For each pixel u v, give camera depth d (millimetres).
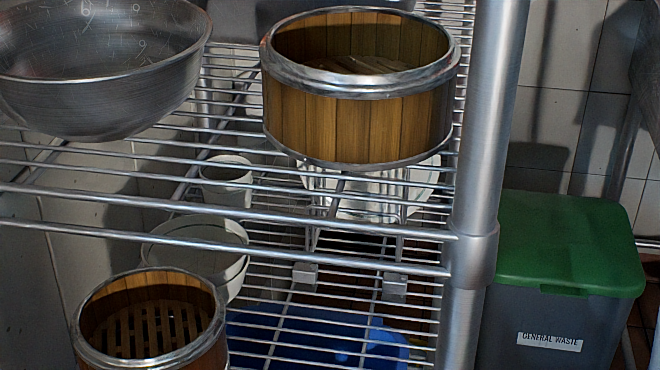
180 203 436
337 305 2173
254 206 1530
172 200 439
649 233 2189
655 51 1693
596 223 1592
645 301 2199
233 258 843
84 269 805
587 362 1576
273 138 491
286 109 466
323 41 545
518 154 2127
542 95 2022
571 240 1538
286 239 1900
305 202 2121
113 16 560
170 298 717
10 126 514
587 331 1528
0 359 662
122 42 566
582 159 2101
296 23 523
